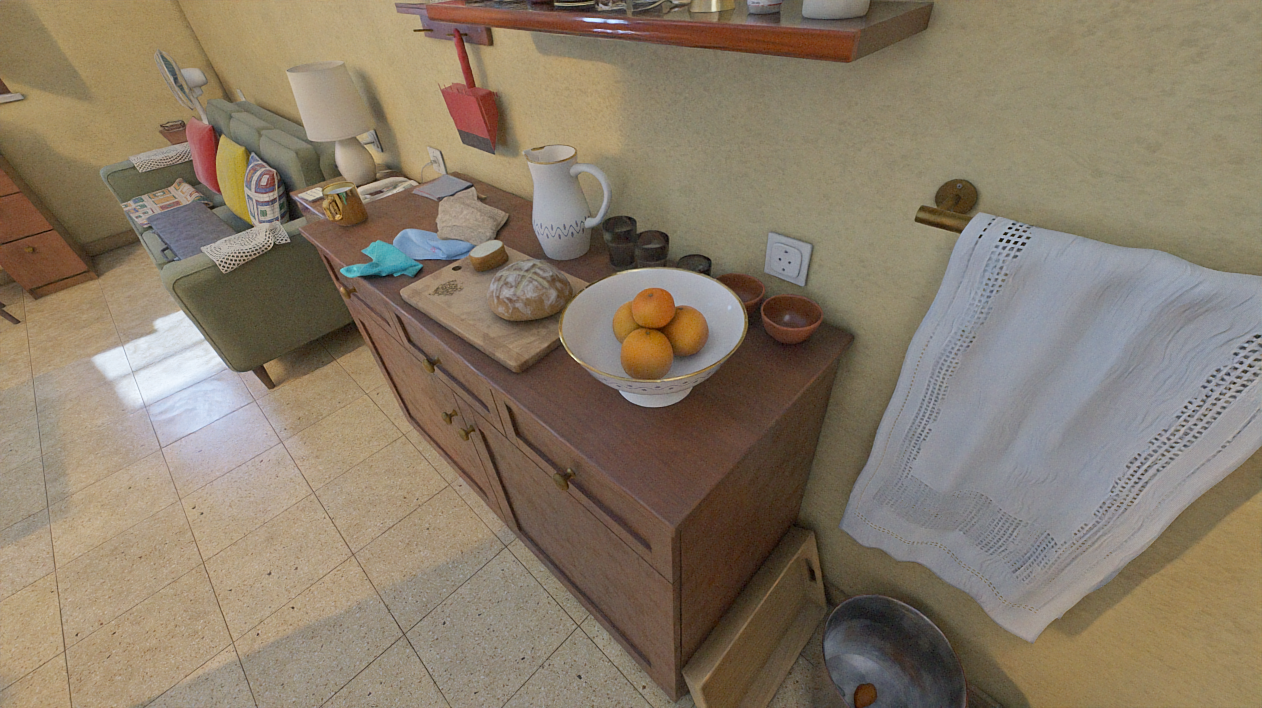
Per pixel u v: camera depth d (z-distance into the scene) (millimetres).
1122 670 838
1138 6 473
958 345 643
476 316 936
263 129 2273
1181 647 749
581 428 737
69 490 1799
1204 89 470
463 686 1249
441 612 1390
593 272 1066
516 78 1168
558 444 742
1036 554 735
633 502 650
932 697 1061
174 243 2043
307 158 2000
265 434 1946
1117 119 520
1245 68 448
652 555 743
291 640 1359
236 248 1834
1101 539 651
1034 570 739
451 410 1209
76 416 2094
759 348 846
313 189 1818
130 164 2724
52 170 2984
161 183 2821
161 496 1753
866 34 489
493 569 1474
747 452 691
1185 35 462
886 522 899
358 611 1406
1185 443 539
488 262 1044
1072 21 507
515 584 1436
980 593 852
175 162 2828
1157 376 534
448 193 1430
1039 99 554
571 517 975
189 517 1679
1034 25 527
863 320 848
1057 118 551
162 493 1762
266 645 1353
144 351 2413
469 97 1203
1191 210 515
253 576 1506
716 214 955
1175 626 740
